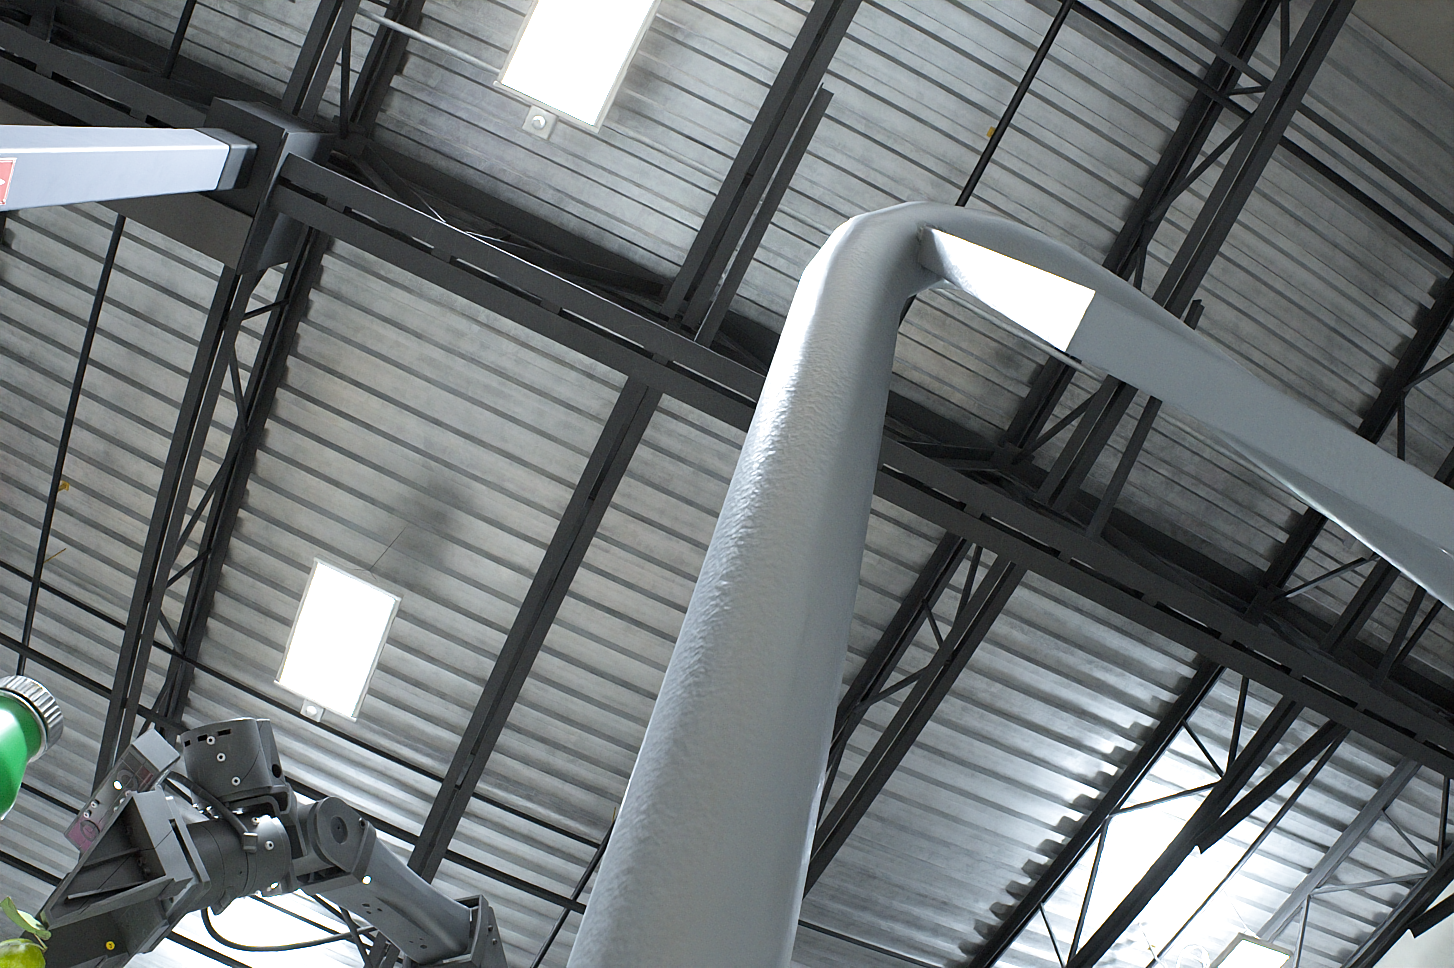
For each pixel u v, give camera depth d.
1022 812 4.459
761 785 0.097
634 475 3.908
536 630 3.476
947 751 4.341
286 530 3.972
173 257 3.607
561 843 4.525
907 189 3.517
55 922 0.472
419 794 4.424
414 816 4.473
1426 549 0.277
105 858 0.520
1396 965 4.612
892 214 0.209
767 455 0.139
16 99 2.818
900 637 4.122
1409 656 4.201
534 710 4.236
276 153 2.631
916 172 3.532
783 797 0.098
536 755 4.358
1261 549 4.017
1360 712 3.235
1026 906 4.603
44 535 3.755
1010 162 3.479
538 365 3.737
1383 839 4.565
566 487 3.897
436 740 4.340
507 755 4.325
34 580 3.823
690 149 3.511
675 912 0.084
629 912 0.085
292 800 0.699
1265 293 3.656
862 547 0.137
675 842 0.091
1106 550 3.021
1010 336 3.691
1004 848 4.483
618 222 3.562
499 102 3.452
